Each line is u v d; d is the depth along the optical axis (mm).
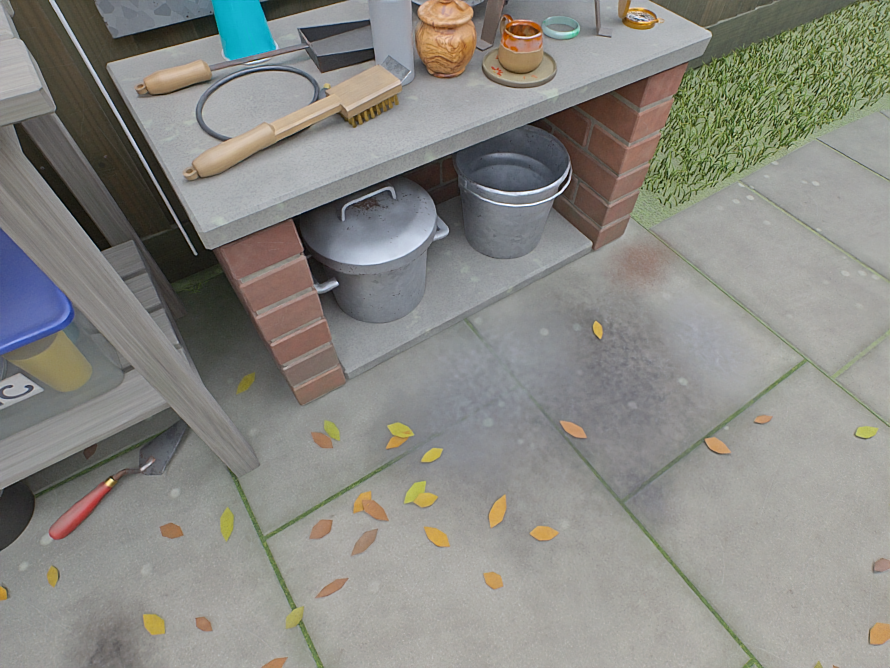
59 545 886
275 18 941
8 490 861
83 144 910
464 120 745
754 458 991
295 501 934
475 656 801
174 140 709
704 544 900
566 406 1050
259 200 643
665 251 1301
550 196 1088
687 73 1728
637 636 819
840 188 1451
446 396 1059
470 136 754
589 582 863
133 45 845
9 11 464
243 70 800
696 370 1103
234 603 839
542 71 815
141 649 801
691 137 1563
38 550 881
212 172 656
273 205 646
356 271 932
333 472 966
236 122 735
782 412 1048
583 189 1212
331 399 1052
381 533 904
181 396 718
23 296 672
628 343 1138
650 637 818
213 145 704
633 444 1005
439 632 819
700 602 848
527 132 1167
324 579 861
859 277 1261
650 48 872
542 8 952
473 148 1172
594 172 1155
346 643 809
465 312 1146
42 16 760
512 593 852
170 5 818
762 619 835
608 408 1049
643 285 1236
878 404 1061
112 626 818
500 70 814
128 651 798
